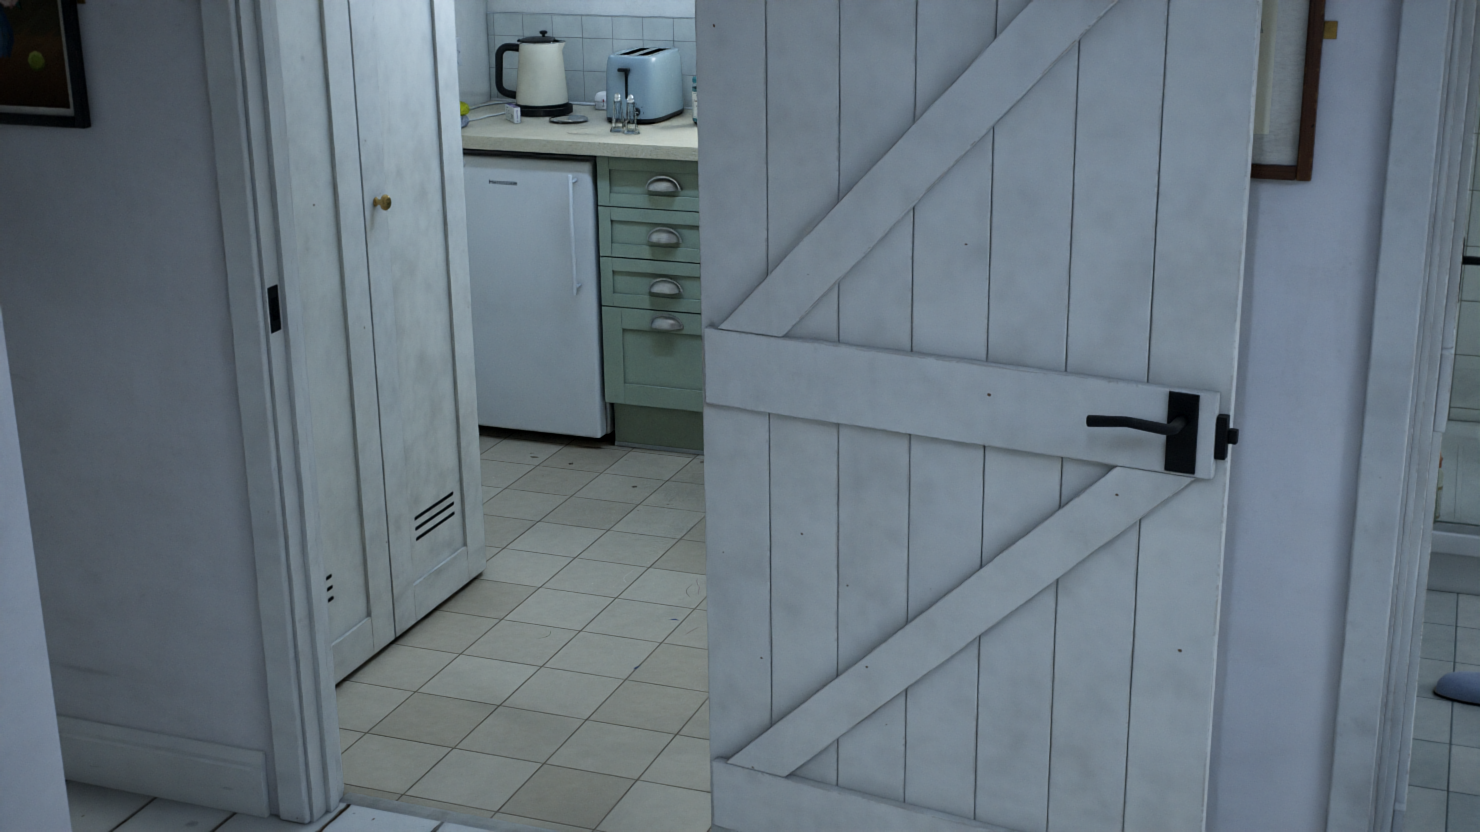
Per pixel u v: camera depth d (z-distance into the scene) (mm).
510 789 3690
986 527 2796
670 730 3914
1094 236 2594
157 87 3224
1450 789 3638
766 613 3027
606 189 5339
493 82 6002
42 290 3438
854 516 2899
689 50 5742
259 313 3269
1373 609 2739
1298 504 2749
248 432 3348
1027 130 2598
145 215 3310
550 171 5372
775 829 3115
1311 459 2724
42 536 3611
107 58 3242
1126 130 2532
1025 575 2770
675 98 5638
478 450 4614
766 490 2962
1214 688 2712
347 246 3978
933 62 2635
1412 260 2579
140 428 3452
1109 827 2838
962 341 2732
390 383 4195
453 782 3719
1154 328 2589
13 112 3330
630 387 5496
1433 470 3244
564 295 5472
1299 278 2655
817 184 2773
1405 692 2888
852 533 2909
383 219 4101
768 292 2843
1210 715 2713
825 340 2838
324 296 3929
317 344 3922
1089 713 2800
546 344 5540
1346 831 2852
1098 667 2773
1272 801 2898
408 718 3981
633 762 3787
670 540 4914
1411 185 2552
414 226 4243
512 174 5416
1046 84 2567
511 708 4019
